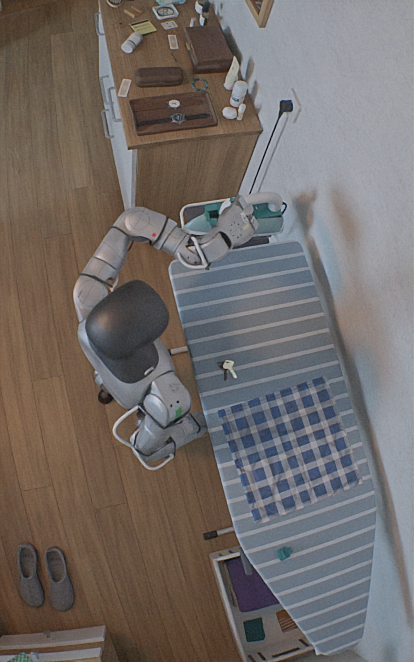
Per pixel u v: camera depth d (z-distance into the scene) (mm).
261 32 1450
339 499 1246
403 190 989
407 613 1232
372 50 940
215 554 1911
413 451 1140
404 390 1143
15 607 1760
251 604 1788
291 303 1383
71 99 2512
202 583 1925
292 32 1256
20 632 1725
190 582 1919
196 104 1628
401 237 1038
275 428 1276
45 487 1946
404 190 986
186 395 1043
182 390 1041
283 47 1337
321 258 1446
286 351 1341
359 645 1618
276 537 1195
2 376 2050
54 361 2105
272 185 1685
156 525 1972
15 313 2137
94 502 1961
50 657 1320
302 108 1335
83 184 2368
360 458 1286
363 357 1316
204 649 1831
